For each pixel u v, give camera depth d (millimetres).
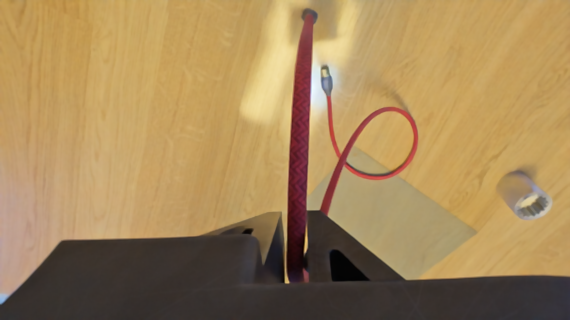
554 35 335
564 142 389
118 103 401
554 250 466
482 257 481
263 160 426
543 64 348
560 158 399
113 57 374
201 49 364
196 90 387
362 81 370
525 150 396
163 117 406
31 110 412
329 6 336
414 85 368
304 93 87
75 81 390
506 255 477
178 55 369
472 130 389
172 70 377
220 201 462
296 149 83
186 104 396
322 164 423
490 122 383
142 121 410
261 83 378
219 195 457
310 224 89
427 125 389
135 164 441
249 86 380
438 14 332
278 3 337
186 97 392
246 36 355
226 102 391
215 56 367
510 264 484
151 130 415
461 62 353
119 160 440
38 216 498
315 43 354
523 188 381
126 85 389
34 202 485
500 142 394
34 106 409
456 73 359
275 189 446
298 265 92
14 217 501
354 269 77
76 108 407
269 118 398
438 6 328
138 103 399
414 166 416
